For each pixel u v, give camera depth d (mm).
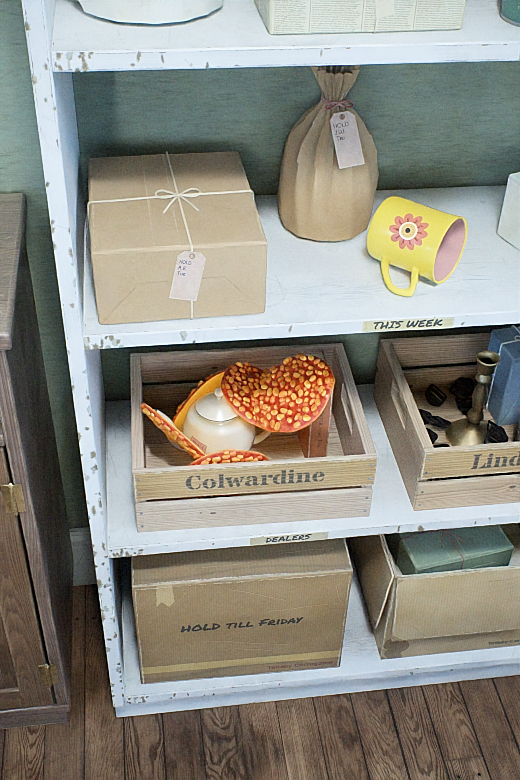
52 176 964
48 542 1406
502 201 1379
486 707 1682
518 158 1414
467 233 1204
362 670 1619
